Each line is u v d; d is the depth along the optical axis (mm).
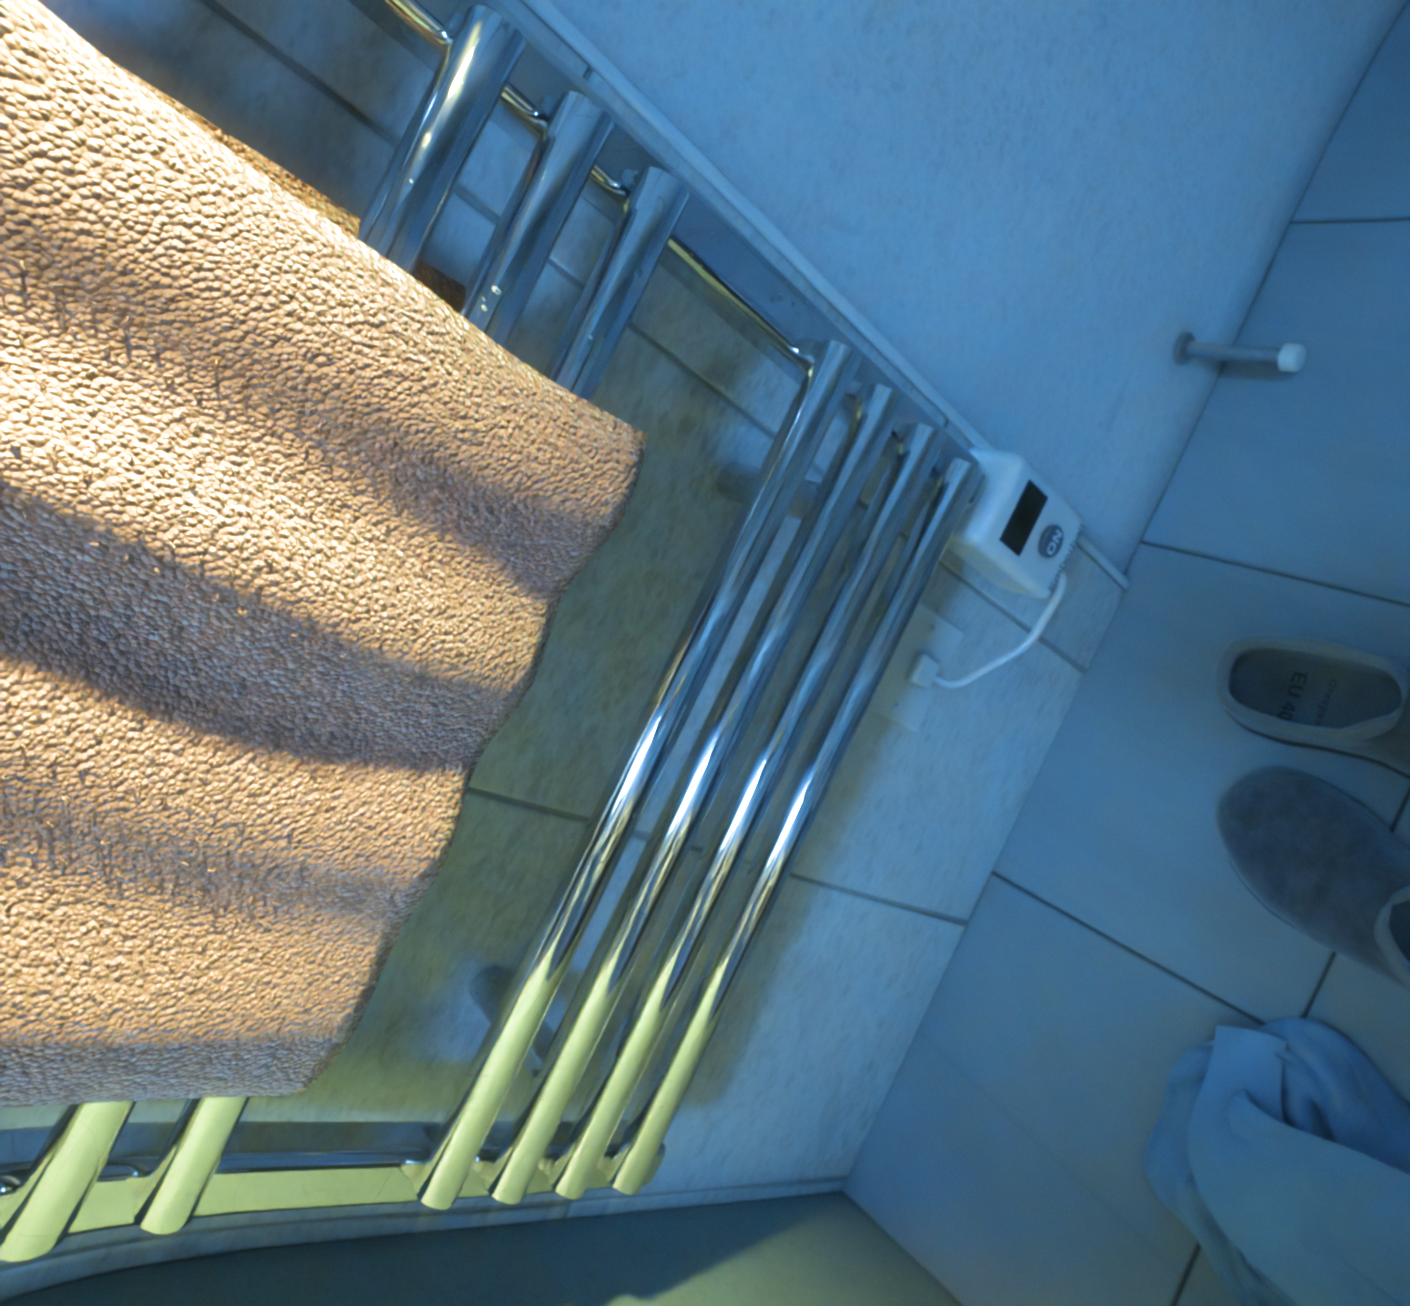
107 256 260
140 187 261
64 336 264
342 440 316
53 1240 346
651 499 531
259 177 285
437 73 324
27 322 258
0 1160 353
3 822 287
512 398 346
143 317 272
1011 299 689
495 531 358
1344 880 651
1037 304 709
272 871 340
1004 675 807
